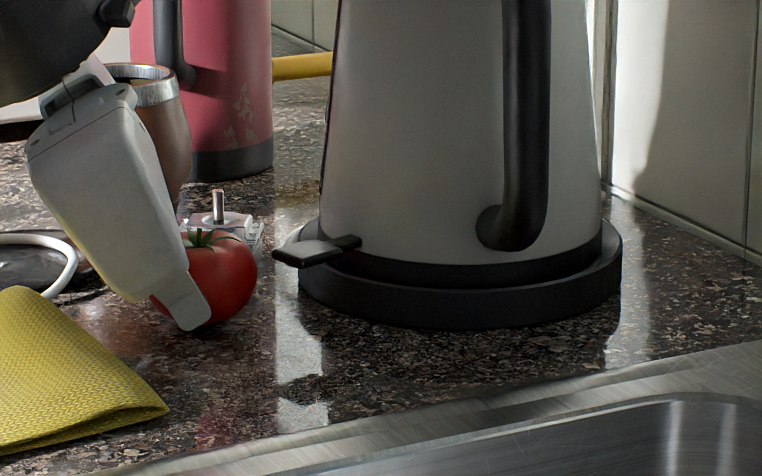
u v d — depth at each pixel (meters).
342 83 1.085
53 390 0.950
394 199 1.066
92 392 0.944
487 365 1.019
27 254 1.147
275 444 0.918
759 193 1.172
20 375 0.977
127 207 0.948
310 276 1.109
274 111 1.496
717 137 1.202
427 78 1.046
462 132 1.049
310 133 1.437
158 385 0.995
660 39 1.241
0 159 1.376
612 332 1.063
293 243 1.187
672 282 1.137
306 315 1.088
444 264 1.064
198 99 1.301
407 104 1.053
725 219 1.206
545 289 1.066
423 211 1.060
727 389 0.983
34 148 0.993
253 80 1.314
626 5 1.269
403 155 1.059
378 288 1.068
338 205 1.095
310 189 1.308
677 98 1.233
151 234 0.953
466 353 1.035
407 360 1.026
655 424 0.977
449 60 1.042
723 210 1.207
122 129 0.954
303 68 1.422
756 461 0.973
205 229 1.150
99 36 0.994
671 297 1.113
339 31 1.091
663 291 1.122
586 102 1.089
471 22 1.037
